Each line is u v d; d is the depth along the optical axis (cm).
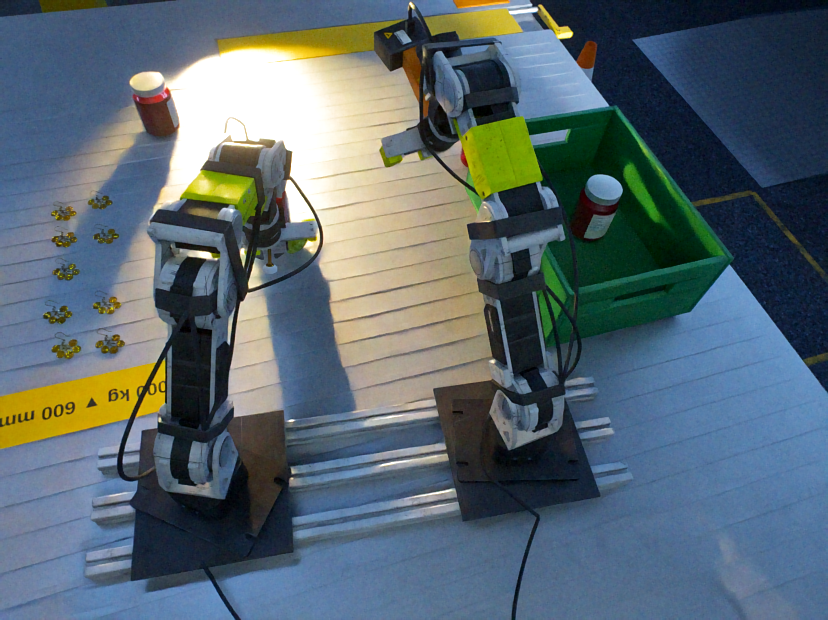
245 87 138.4
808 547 85.8
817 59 335.7
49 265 106.0
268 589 78.3
